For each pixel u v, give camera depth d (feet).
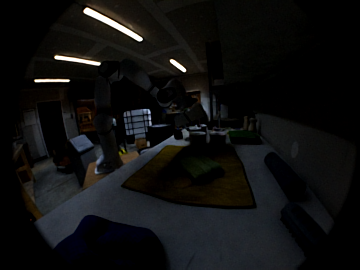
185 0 2.847
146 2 2.722
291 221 0.406
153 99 17.978
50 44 2.655
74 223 0.493
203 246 0.469
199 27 4.823
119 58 7.403
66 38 2.971
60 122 9.421
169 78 16.119
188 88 15.577
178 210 0.757
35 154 6.380
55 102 8.490
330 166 0.470
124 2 2.436
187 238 0.529
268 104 1.956
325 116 0.550
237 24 0.563
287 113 1.238
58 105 8.919
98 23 3.081
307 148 0.803
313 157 0.697
